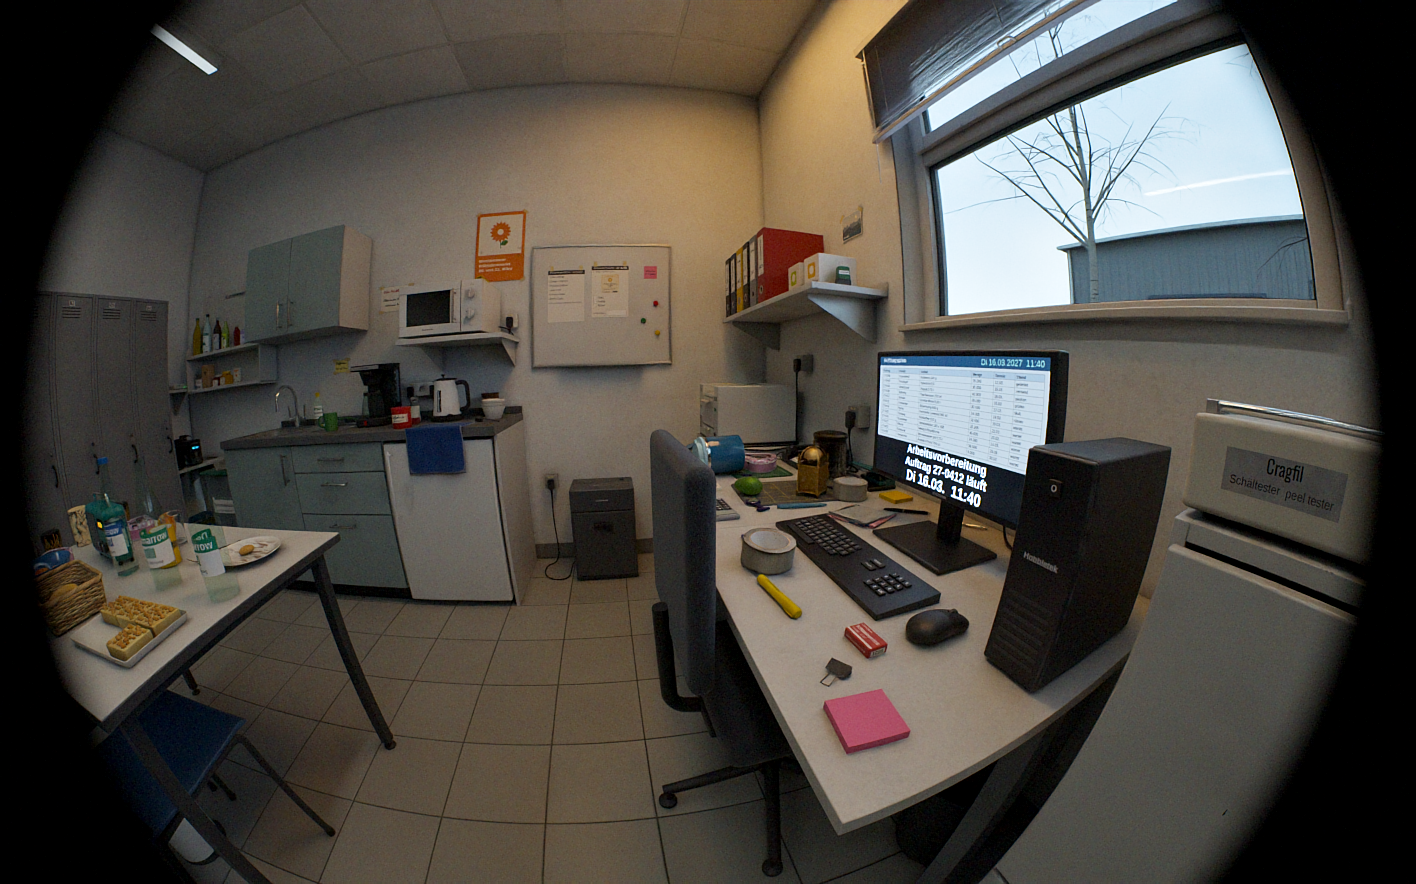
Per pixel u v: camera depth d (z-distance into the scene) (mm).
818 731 378
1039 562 378
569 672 1422
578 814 812
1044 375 537
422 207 1928
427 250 1986
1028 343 773
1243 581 118
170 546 409
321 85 1247
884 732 350
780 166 2033
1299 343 177
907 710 388
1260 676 83
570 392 2307
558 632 1681
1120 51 346
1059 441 527
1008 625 413
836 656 507
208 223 1455
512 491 1953
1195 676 139
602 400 2352
